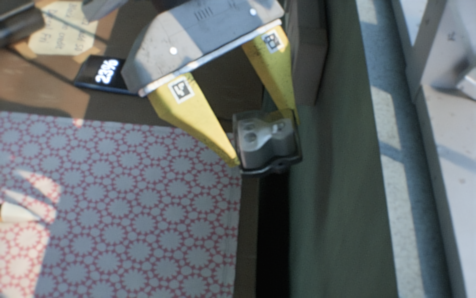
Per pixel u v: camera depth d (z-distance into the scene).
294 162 0.607
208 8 0.595
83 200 0.837
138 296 0.747
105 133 0.924
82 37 1.075
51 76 1.000
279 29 0.639
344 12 0.652
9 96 0.959
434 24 0.455
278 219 1.059
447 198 0.404
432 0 0.464
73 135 0.915
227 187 0.878
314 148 0.764
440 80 0.478
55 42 1.059
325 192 0.658
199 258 0.794
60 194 0.840
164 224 0.824
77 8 1.133
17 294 0.729
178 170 0.890
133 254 0.787
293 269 0.828
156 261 0.784
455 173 0.420
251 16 0.617
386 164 0.448
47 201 0.829
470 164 0.427
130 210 0.834
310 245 0.716
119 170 0.879
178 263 0.786
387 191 0.431
